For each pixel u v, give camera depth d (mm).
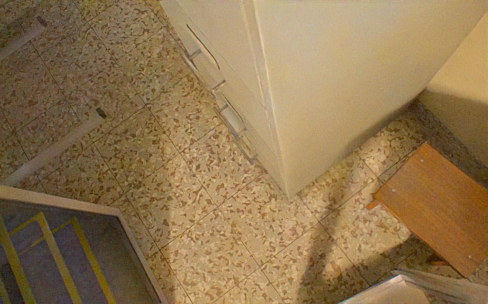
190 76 1652
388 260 1337
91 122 1653
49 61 1780
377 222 1377
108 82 1703
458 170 1129
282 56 370
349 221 1392
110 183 1567
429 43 739
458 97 1168
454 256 1067
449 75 1136
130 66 1709
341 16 380
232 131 1027
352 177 1434
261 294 1366
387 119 1326
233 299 1375
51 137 1667
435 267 1310
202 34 589
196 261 1431
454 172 1129
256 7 275
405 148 1435
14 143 1685
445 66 1125
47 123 1689
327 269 1357
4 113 1736
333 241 1381
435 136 1427
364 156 1449
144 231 1491
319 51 419
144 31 1751
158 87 1659
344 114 788
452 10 640
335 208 1412
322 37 393
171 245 1461
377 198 1140
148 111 1634
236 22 351
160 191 1527
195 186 1512
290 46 363
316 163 1120
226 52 506
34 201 998
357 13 399
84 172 1598
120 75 1704
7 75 1793
